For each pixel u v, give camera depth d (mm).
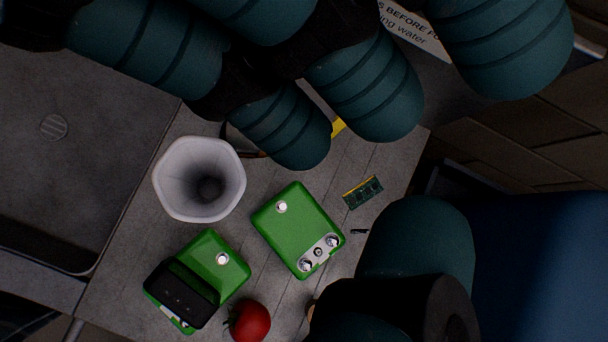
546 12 76
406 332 76
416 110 108
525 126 872
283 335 567
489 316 435
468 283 97
